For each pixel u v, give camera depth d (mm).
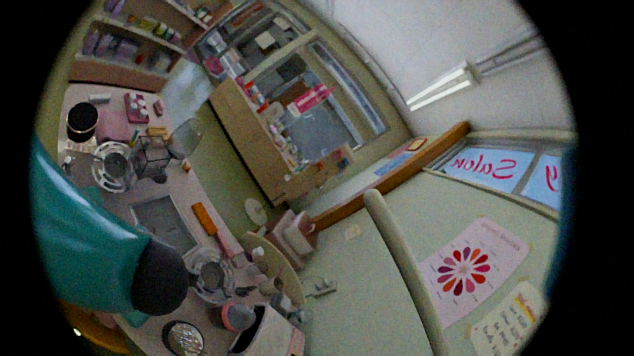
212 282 375
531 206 183
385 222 147
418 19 724
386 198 1185
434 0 432
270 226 1413
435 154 1121
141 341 101
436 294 325
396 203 1019
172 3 517
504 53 244
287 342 332
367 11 1146
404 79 1589
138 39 644
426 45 890
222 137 2242
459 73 727
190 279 181
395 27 1038
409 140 2293
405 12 769
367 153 2509
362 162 2547
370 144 2476
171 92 1539
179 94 1686
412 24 828
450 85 925
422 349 198
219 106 2252
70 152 105
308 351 384
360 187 1848
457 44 586
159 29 649
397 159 1862
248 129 2241
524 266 117
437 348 79
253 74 2560
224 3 961
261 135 2225
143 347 94
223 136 2281
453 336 167
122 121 297
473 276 267
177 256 103
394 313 372
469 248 358
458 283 294
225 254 471
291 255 971
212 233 471
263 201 2344
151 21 528
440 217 608
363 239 906
